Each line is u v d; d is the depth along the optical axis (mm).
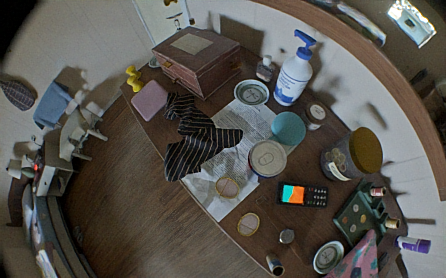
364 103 273
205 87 348
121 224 1068
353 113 327
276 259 270
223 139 355
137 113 385
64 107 706
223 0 297
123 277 940
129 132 1256
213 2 324
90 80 876
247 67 415
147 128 373
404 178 263
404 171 255
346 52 215
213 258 1032
